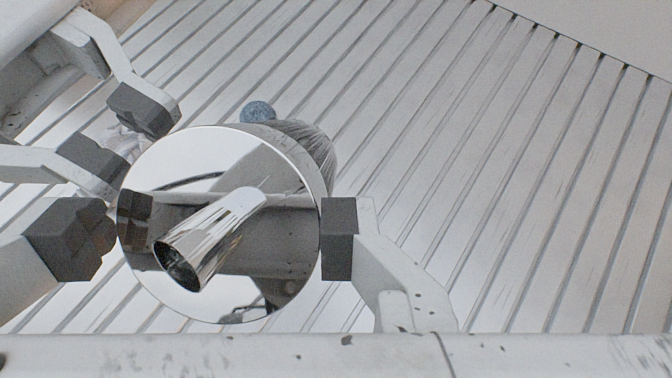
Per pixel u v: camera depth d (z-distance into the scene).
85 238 0.093
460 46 0.682
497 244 0.527
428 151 0.588
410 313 0.064
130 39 0.674
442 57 0.670
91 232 0.096
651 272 0.514
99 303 0.484
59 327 0.476
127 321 0.475
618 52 0.666
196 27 0.690
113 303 0.484
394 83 0.644
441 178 0.582
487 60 0.671
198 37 0.680
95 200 0.096
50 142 0.582
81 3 0.135
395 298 0.067
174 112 0.130
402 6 0.723
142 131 0.130
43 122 0.597
